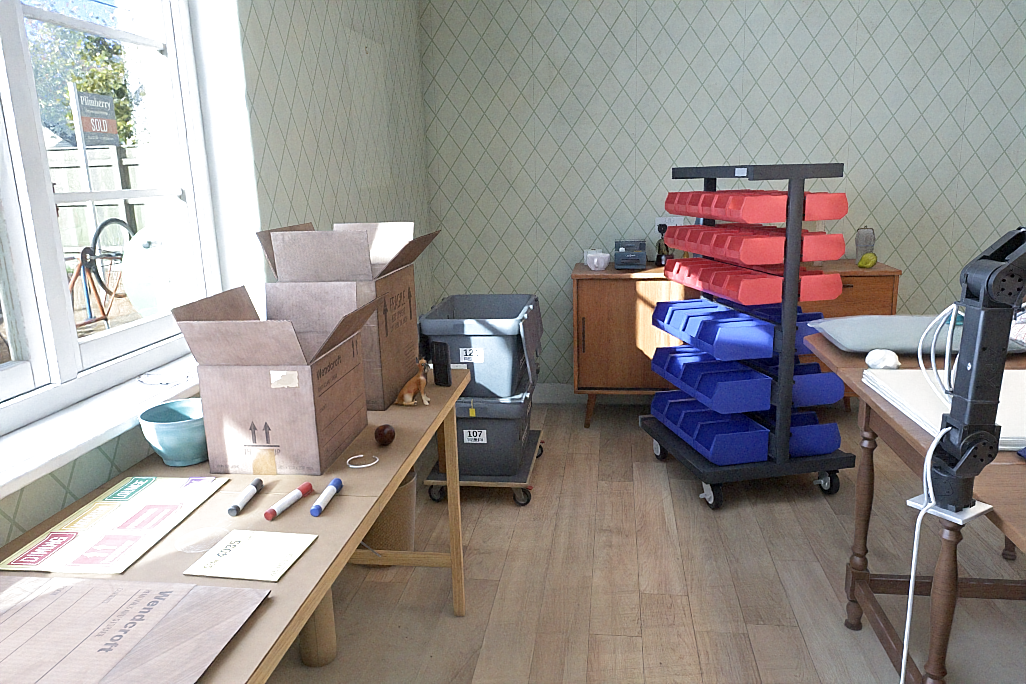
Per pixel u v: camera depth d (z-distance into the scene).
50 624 0.986
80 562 1.157
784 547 2.644
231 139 2.144
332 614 2.091
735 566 2.531
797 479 3.204
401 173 3.625
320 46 2.631
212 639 0.943
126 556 1.172
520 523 2.885
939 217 3.832
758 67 3.786
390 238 2.123
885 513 2.873
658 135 3.926
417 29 3.913
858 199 3.865
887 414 1.717
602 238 4.088
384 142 3.359
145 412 1.564
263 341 1.386
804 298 2.778
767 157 3.878
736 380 3.009
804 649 2.092
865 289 3.513
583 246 4.112
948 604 1.564
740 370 2.993
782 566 2.521
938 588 1.569
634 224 4.047
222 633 0.955
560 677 2.008
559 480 3.270
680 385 3.120
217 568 1.127
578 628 2.218
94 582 1.085
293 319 1.727
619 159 3.980
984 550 2.583
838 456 2.963
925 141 3.760
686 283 3.158
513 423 2.948
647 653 2.095
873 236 3.608
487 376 2.926
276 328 1.359
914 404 1.682
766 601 2.324
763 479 3.214
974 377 1.172
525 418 3.216
